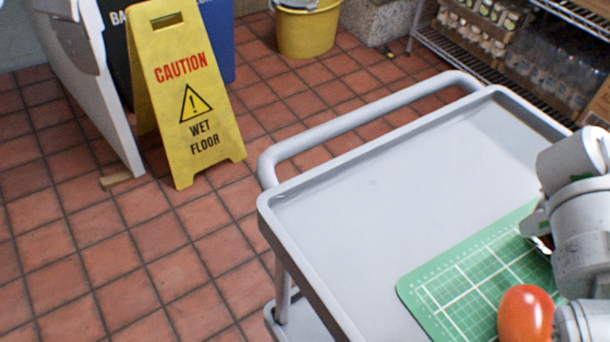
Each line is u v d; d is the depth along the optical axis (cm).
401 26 224.6
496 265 48.7
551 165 30.6
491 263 48.8
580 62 159.6
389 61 216.4
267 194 51.2
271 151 54.7
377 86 202.5
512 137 63.4
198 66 139.2
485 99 67.5
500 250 50.0
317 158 170.0
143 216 147.8
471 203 54.8
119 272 133.7
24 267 133.2
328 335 74.6
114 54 156.4
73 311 125.0
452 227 52.2
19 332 120.4
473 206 54.5
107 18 145.7
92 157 164.1
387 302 45.4
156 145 170.0
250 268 137.0
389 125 185.3
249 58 211.7
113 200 151.7
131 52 134.2
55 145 167.1
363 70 210.2
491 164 59.5
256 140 174.7
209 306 128.1
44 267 133.6
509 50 181.2
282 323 75.0
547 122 62.7
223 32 176.1
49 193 152.0
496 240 50.9
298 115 186.1
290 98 193.3
